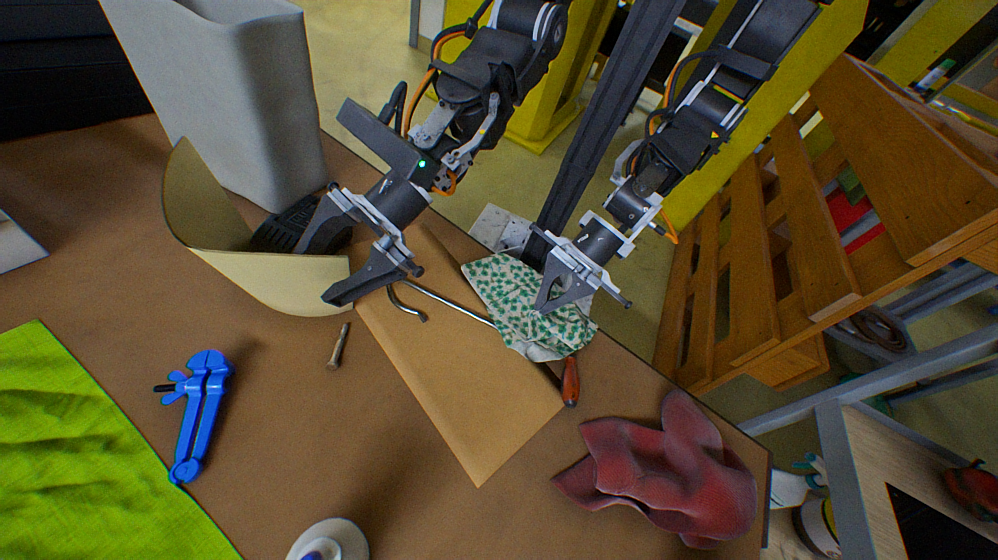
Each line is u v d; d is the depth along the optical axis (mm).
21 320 380
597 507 404
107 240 461
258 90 427
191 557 307
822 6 1318
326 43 2338
